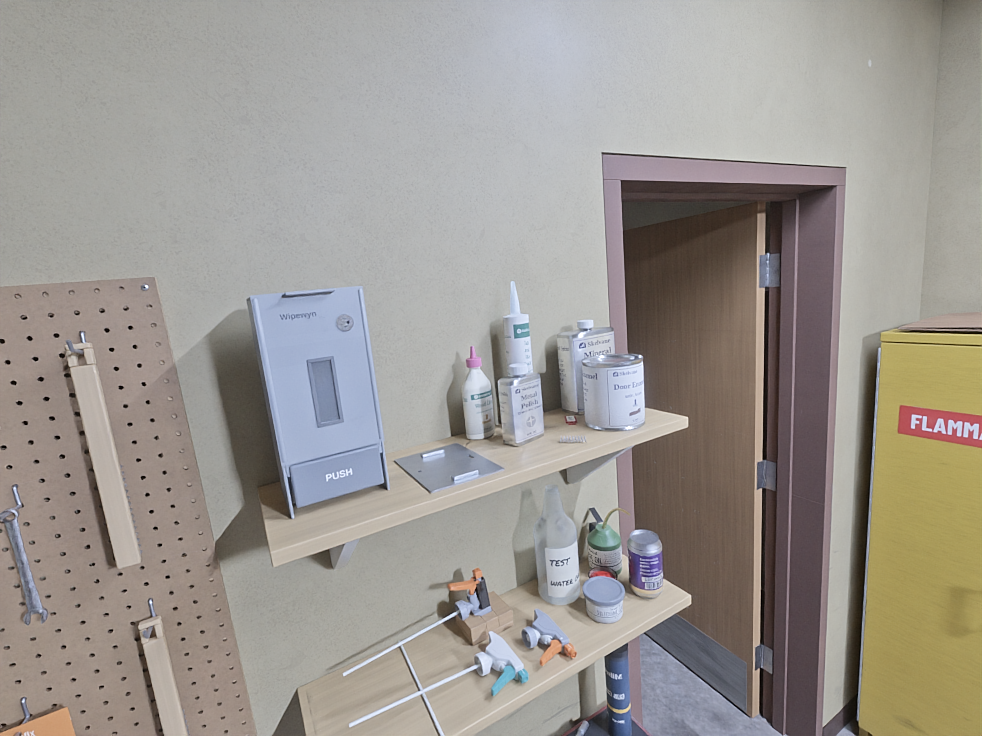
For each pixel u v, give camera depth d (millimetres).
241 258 682
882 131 1525
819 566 1675
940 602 1542
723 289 1762
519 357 860
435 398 859
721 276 1760
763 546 2565
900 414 1548
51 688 615
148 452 633
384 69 749
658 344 2087
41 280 580
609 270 1025
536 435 811
